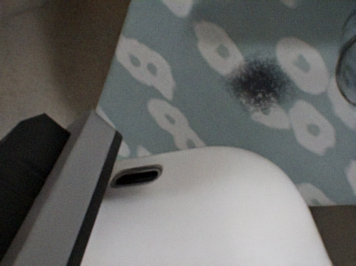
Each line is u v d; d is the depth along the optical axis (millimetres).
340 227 775
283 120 325
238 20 298
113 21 769
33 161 54
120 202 64
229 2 294
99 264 68
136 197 63
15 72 557
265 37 297
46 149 58
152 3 316
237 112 336
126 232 63
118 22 779
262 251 57
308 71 299
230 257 57
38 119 60
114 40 743
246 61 311
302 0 277
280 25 290
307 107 312
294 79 305
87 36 696
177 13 312
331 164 329
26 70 571
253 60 309
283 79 308
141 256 63
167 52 332
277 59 302
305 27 285
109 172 58
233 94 329
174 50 329
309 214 63
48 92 579
